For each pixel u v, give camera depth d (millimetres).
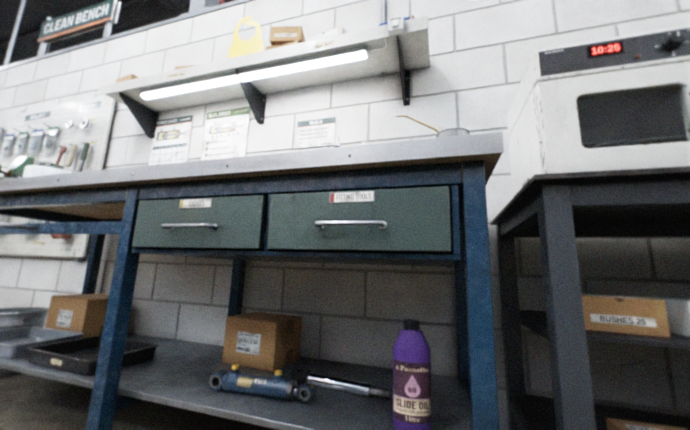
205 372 1073
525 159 830
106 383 861
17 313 1591
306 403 855
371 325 1292
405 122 1419
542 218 641
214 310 1543
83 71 2300
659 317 649
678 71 639
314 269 1424
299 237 744
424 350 743
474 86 1352
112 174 952
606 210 866
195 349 1363
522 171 863
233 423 1187
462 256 1155
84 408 1263
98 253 1788
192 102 1820
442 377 1115
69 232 1027
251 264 1528
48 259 2014
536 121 735
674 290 1013
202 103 1827
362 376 1093
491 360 582
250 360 1146
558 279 599
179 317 1601
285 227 761
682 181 572
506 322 1066
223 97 1753
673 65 644
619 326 674
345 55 1337
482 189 646
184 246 848
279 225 767
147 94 1693
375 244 683
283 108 1653
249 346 1159
